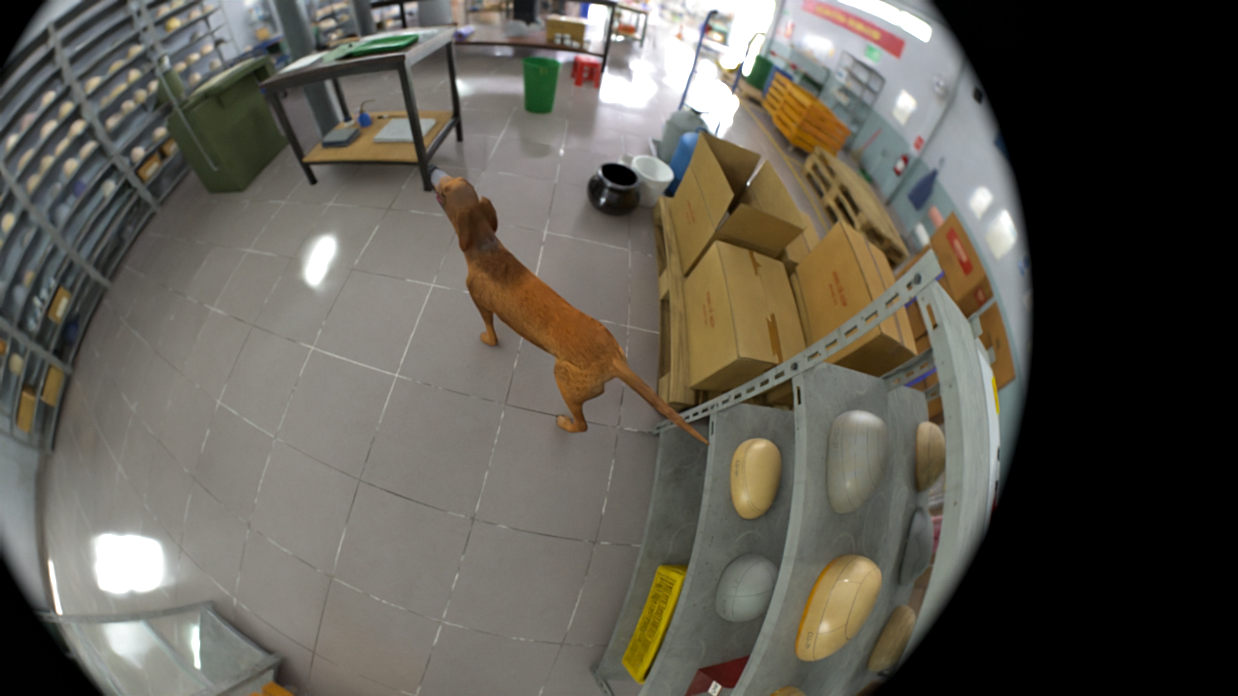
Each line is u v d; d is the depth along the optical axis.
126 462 0.859
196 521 0.796
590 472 0.958
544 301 0.745
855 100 2.066
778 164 1.972
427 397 1.112
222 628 0.493
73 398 0.987
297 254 1.488
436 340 1.222
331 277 1.396
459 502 0.929
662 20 7.446
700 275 0.993
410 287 1.347
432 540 0.862
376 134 1.650
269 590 0.701
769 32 3.973
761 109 2.787
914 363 0.235
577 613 0.704
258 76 1.526
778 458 0.497
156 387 1.108
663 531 0.756
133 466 0.859
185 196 2.045
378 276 1.384
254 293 1.379
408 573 0.799
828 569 0.178
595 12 6.188
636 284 1.318
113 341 1.264
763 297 0.774
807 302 0.741
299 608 0.682
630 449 0.985
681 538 0.733
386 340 1.228
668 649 0.357
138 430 0.970
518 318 0.802
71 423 0.873
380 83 2.698
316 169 1.886
